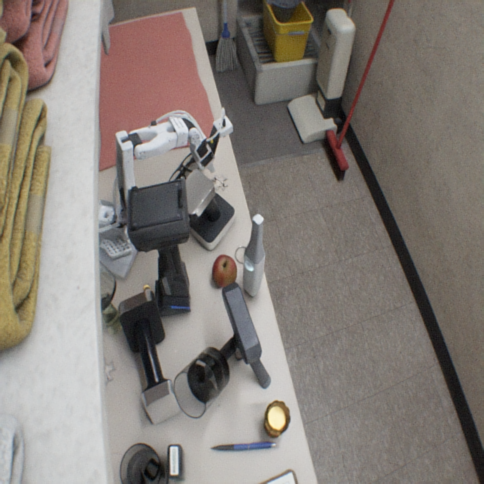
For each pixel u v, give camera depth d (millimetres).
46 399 249
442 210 1589
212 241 890
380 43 1843
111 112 1132
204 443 711
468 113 1318
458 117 1381
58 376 258
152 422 710
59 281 294
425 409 1629
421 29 1496
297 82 2486
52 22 432
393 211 2016
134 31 1356
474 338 1465
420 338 1798
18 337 251
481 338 1419
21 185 295
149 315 742
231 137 2386
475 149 1316
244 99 2567
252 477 685
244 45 2543
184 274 758
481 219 1343
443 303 1670
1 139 265
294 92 2544
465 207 1430
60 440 237
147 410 673
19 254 266
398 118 1818
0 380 252
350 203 2179
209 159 874
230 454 704
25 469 225
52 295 288
